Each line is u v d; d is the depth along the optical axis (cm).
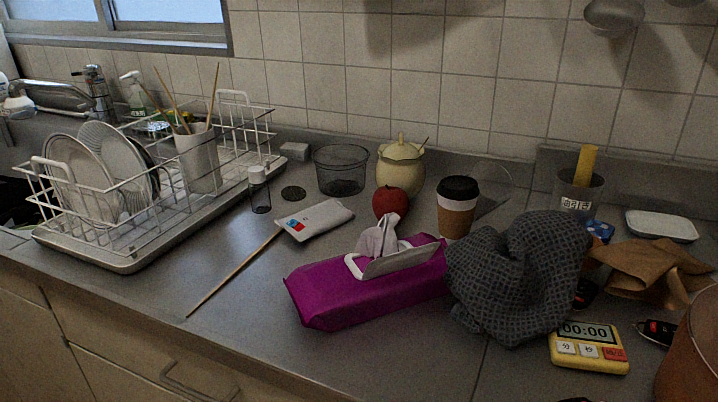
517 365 50.5
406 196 76.3
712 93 69.7
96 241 74.6
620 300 59.6
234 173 97.7
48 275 66.9
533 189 88.0
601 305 58.8
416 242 64.6
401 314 58.3
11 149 141.1
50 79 141.8
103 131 71.1
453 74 86.2
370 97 96.0
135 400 80.7
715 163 73.8
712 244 70.5
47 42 134.1
